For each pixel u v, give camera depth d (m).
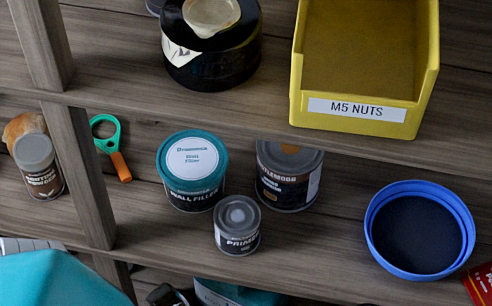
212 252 1.241
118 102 0.904
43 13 0.808
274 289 1.213
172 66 0.900
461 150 0.864
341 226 1.268
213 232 1.262
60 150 1.022
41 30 0.828
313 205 1.292
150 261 1.232
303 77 0.921
